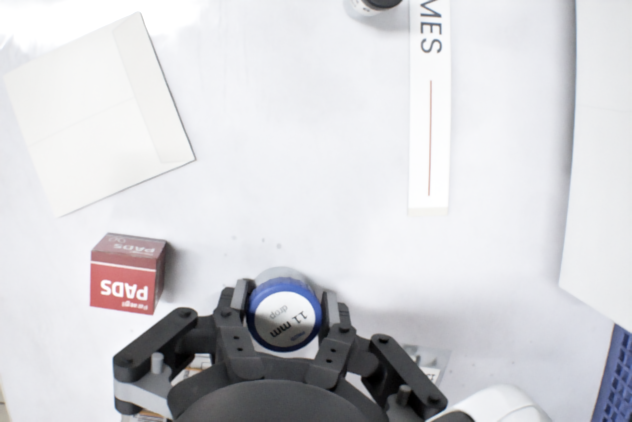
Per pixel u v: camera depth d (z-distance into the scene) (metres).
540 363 0.334
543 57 0.293
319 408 0.150
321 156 0.288
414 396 0.206
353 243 0.299
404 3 0.277
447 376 0.325
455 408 0.099
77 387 0.295
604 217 0.236
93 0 0.255
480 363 0.327
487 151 0.299
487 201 0.305
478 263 0.312
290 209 0.291
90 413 0.299
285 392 0.154
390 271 0.305
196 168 0.280
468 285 0.314
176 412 0.176
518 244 0.314
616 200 0.226
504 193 0.306
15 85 0.254
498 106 0.295
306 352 0.309
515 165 0.304
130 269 0.249
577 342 0.336
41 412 0.295
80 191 0.270
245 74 0.274
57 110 0.259
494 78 0.292
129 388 0.192
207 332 0.239
